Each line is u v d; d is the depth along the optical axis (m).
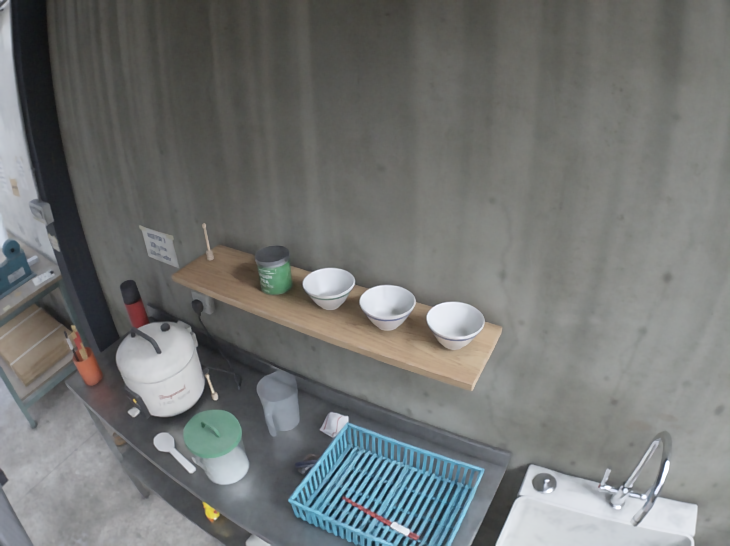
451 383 0.869
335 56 0.874
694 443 0.855
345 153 0.980
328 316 1.036
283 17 0.879
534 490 1.067
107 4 1.114
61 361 2.420
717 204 0.631
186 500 1.584
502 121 0.781
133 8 1.069
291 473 1.193
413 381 1.215
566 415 1.017
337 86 0.907
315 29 0.861
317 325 1.009
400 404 1.288
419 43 0.779
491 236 0.905
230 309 1.485
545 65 0.689
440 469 1.198
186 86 1.113
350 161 0.984
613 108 0.664
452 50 0.757
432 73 0.799
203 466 1.096
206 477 1.162
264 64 0.964
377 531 1.018
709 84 0.546
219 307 1.515
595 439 1.005
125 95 1.264
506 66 0.725
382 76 0.850
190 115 1.157
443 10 0.724
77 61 1.328
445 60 0.774
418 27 0.763
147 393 1.242
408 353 0.926
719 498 0.870
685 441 0.867
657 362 0.830
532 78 0.713
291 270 1.207
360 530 1.021
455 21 0.725
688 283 0.725
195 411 1.380
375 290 1.022
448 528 1.016
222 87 1.055
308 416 1.379
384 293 1.028
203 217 1.330
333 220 1.086
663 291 0.761
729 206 0.618
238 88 1.033
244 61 0.985
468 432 1.210
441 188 0.910
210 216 1.310
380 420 1.345
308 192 1.083
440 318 0.963
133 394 1.250
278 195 1.135
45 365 2.324
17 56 1.305
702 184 0.633
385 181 0.966
